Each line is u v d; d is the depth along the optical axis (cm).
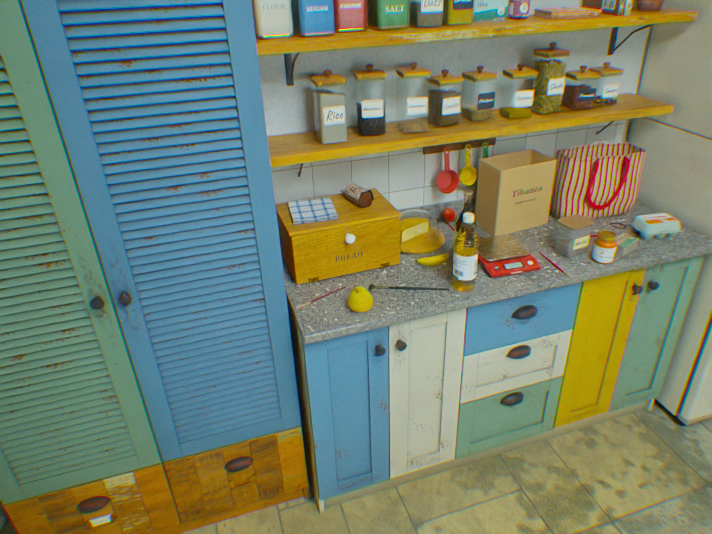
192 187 143.0
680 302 219.3
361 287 169.8
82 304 148.2
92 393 162.5
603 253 190.3
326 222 181.7
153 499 188.3
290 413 190.2
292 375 182.5
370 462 205.1
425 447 211.4
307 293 181.3
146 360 161.9
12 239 135.2
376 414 192.9
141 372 163.2
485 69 205.0
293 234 176.2
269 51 155.0
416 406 198.8
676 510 208.8
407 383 190.6
